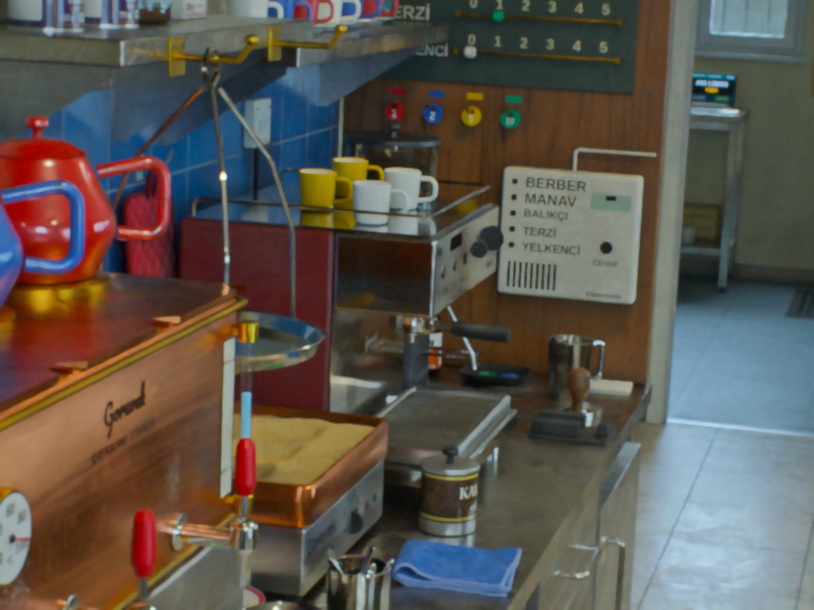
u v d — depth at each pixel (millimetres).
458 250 2836
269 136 3249
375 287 2731
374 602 2272
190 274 2801
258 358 2102
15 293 1878
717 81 9796
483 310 3683
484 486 2916
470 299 3686
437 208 2979
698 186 10104
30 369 1590
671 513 5897
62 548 1610
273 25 2482
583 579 2859
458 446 2793
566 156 3588
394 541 2634
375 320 2985
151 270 2767
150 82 2645
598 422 3333
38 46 2043
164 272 2817
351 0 3144
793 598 5174
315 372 2777
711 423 7029
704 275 10171
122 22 2224
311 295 2758
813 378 7841
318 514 2372
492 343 3690
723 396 7458
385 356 3064
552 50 3554
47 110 2127
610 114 3553
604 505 3237
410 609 2372
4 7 2334
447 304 2799
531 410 3397
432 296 2713
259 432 2686
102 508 1685
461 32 3592
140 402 1748
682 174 6840
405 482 2771
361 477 2553
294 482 2399
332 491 2423
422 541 2580
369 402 2995
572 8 3530
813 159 9924
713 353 8236
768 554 5540
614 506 3350
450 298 2814
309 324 2279
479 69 3596
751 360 8130
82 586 1658
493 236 3049
